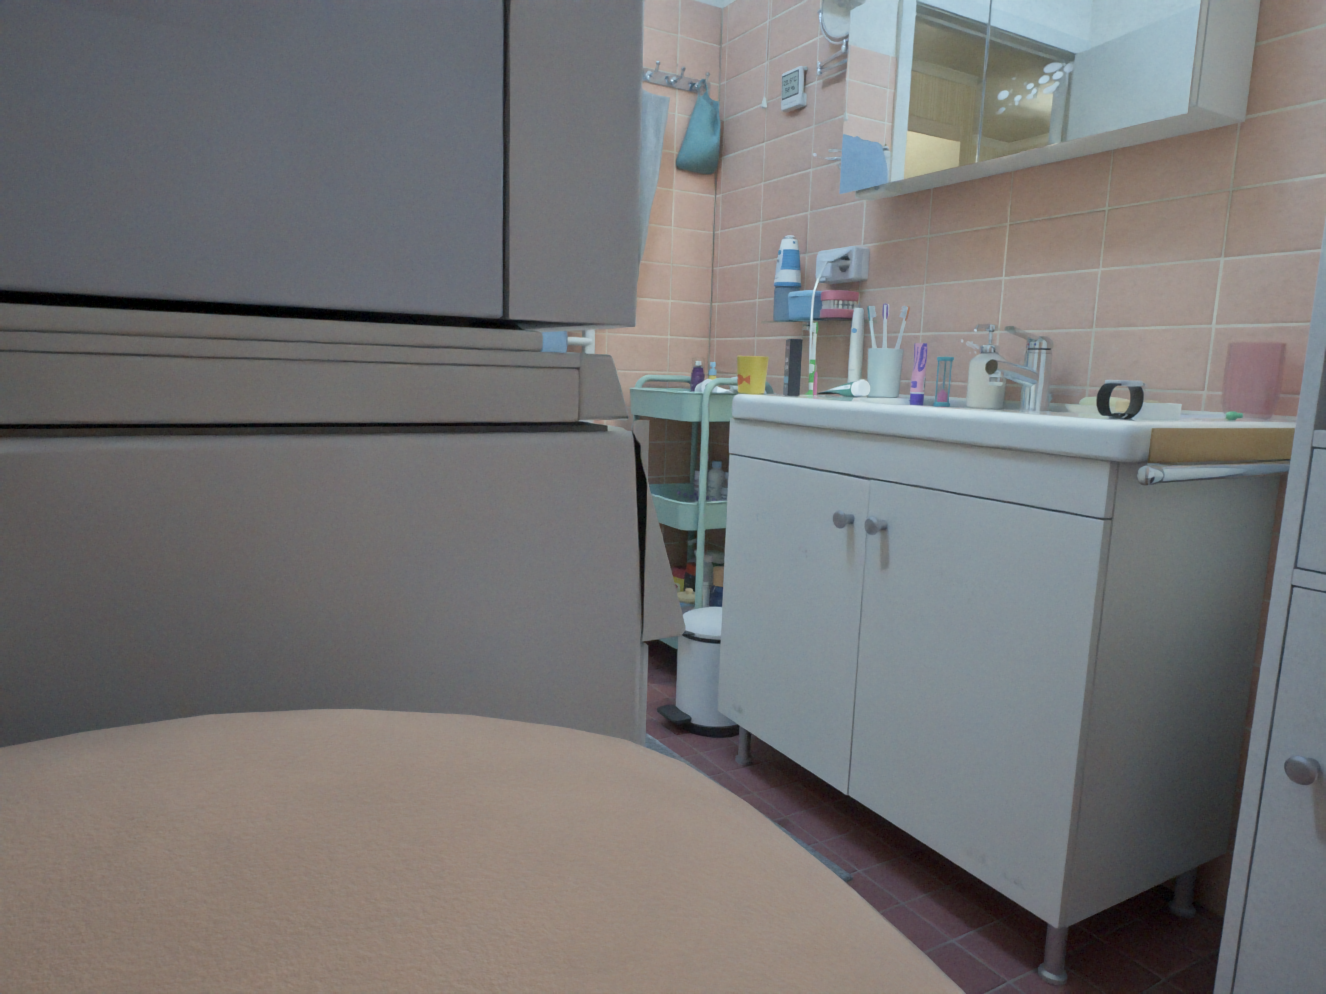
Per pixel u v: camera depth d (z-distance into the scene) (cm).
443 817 13.4
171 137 26.9
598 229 34.5
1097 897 120.0
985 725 125.2
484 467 33.6
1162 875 128.1
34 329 25.9
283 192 28.7
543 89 32.5
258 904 10.7
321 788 13.5
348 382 30.6
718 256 253.1
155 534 28.3
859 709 148.3
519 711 35.9
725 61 245.0
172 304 30.6
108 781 13.0
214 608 29.5
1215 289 134.7
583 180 33.9
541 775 16.0
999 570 121.7
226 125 27.6
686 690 202.2
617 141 34.3
